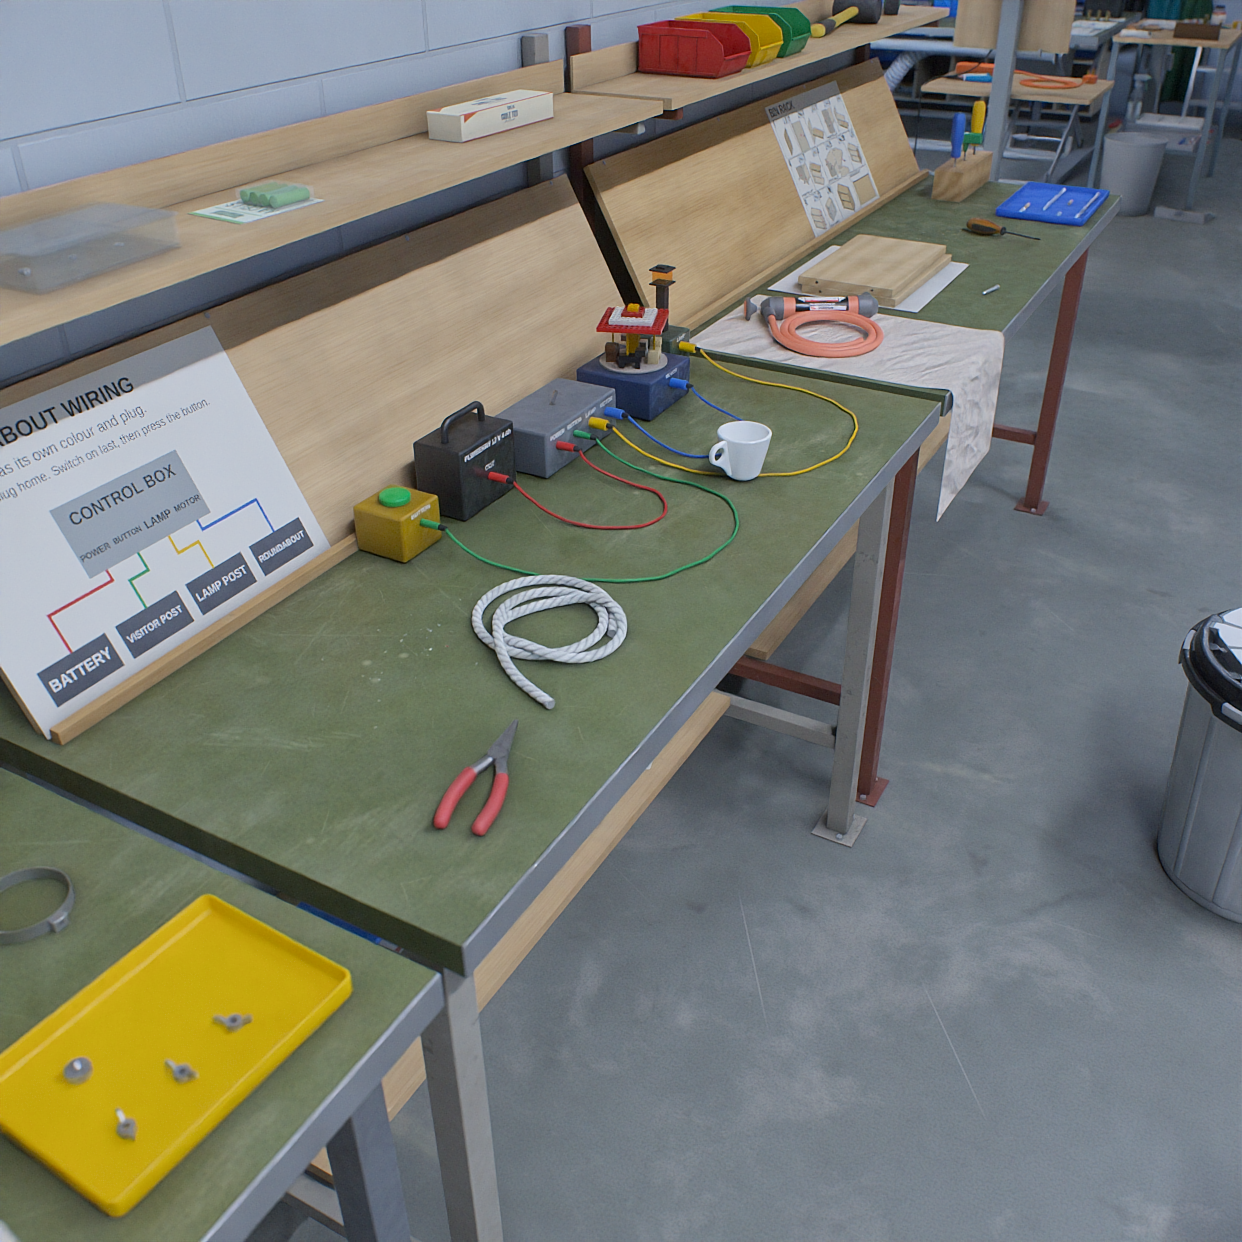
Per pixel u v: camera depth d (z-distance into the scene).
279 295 1.489
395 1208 1.069
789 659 2.811
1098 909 2.140
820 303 2.182
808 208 2.651
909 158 3.161
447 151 1.563
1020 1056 1.880
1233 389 4.199
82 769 1.137
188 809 1.089
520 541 1.508
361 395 1.564
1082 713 2.627
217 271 1.462
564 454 1.674
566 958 2.056
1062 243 2.637
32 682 1.174
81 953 0.946
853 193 2.848
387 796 1.102
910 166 3.156
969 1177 1.708
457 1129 1.160
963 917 2.128
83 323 1.317
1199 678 1.982
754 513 1.567
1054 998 1.975
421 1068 1.587
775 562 1.459
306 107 1.519
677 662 1.281
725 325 2.186
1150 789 2.413
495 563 1.442
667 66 2.076
